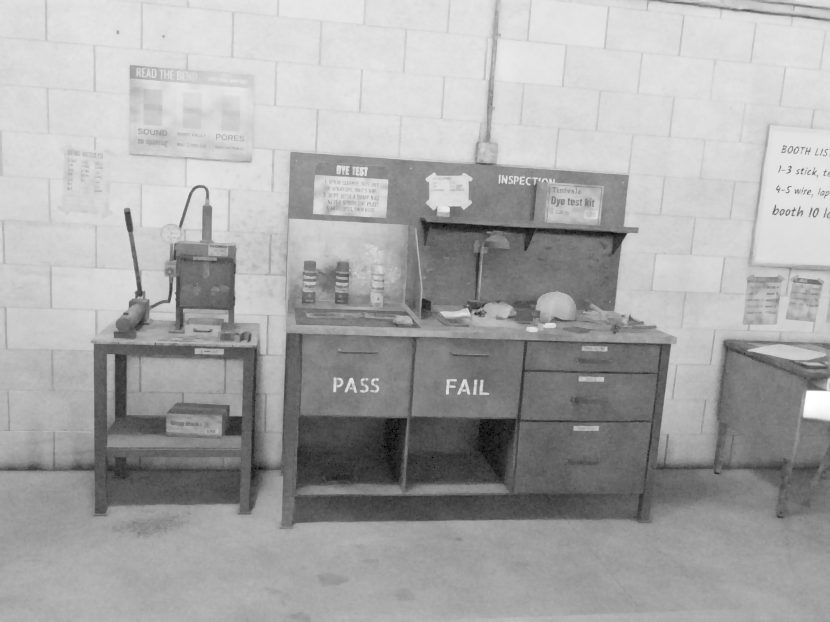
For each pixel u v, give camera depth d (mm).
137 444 3349
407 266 3847
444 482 3550
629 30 3865
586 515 3654
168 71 3532
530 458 3448
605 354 3418
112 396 3763
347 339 3210
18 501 3416
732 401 4181
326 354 3206
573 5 3796
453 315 3557
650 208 4055
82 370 3717
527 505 3725
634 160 3992
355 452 3863
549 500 3802
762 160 4112
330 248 3783
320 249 3775
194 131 3598
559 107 3876
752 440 4413
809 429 4465
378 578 2956
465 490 3473
